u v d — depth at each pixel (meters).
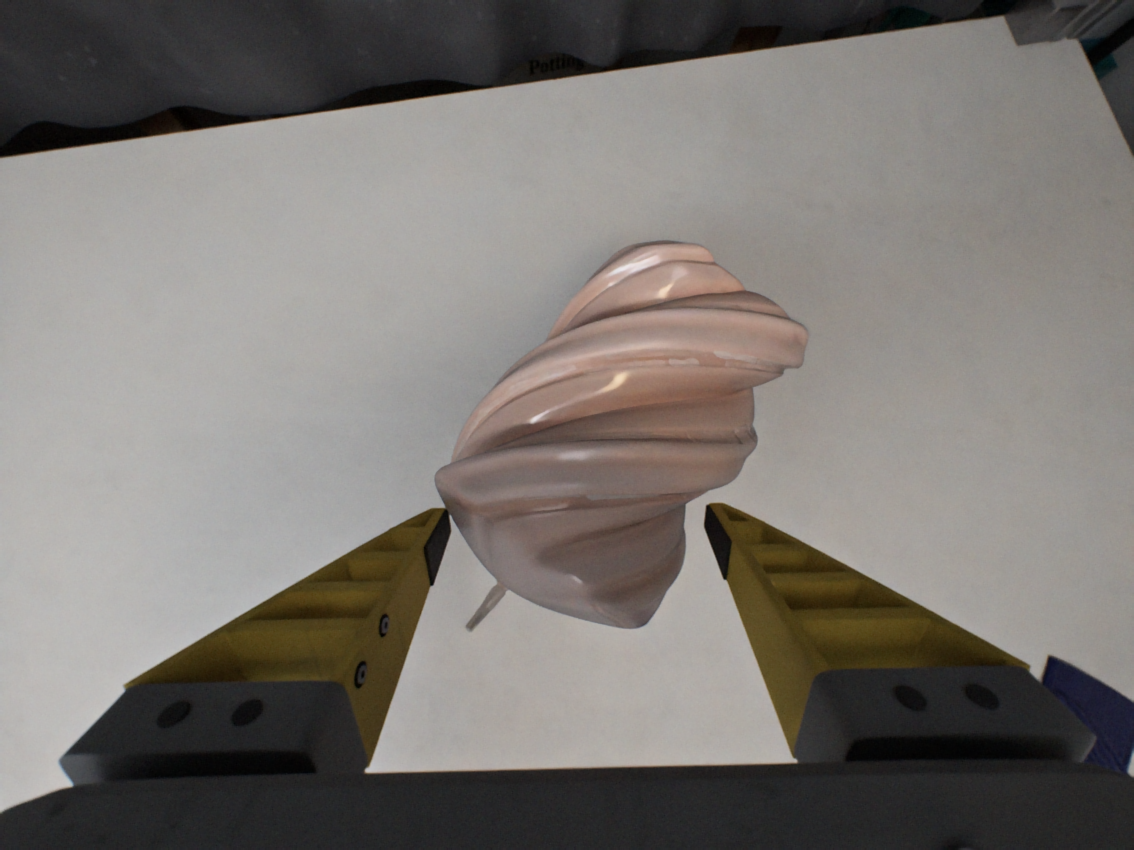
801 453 0.358
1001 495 0.375
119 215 0.319
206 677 0.093
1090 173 0.442
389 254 0.340
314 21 0.300
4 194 0.312
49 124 1.143
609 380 0.143
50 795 0.062
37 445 0.291
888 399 0.376
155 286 0.315
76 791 0.062
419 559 0.123
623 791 0.060
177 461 0.300
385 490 0.314
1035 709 0.076
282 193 0.337
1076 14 0.434
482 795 0.060
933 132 0.425
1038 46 0.459
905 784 0.060
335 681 0.083
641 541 0.142
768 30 0.541
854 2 0.408
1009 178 0.428
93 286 0.310
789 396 0.364
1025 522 0.374
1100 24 0.943
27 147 1.128
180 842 0.056
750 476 0.350
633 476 0.128
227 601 0.291
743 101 0.403
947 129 0.428
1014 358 0.398
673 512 0.161
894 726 0.074
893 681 0.081
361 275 0.335
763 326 0.151
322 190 0.341
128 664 0.279
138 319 0.310
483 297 0.344
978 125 0.433
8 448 0.289
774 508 0.348
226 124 1.202
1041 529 0.375
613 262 0.170
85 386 0.300
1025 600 0.364
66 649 0.276
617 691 0.313
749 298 0.159
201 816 0.058
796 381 0.367
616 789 0.060
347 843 0.055
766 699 0.326
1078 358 0.407
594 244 0.363
